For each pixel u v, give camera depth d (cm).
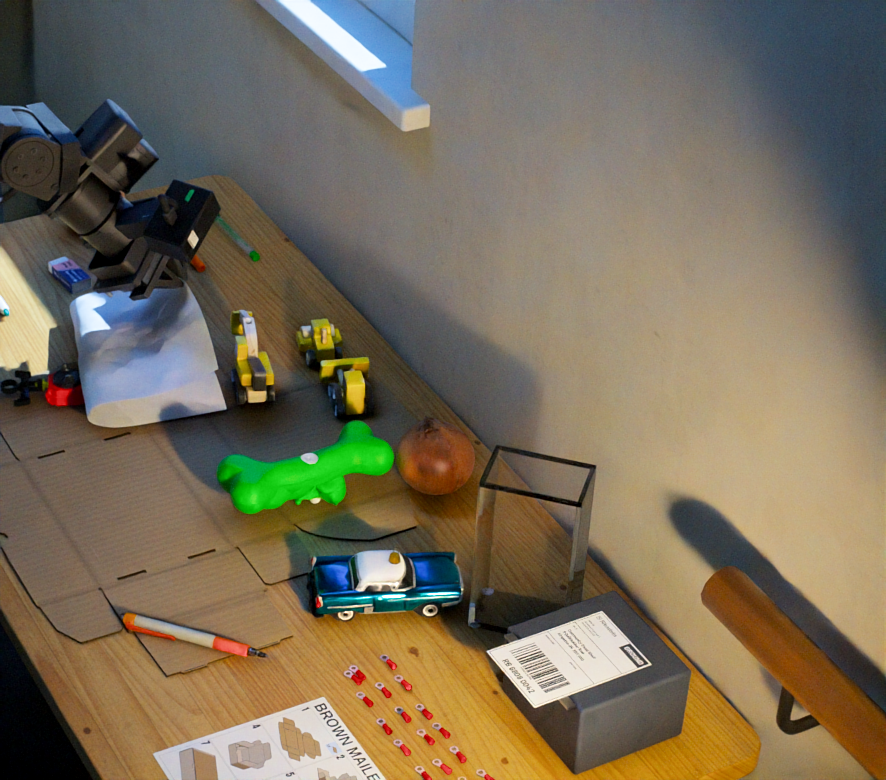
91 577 193.5
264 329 229.0
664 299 181.7
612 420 194.6
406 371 223.8
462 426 216.3
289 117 241.6
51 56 313.4
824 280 161.0
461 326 216.6
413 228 220.7
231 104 255.9
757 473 175.7
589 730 173.6
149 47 275.9
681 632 192.9
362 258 233.6
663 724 178.4
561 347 199.6
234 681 183.6
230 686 183.1
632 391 190.2
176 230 201.1
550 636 179.2
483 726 180.6
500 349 210.4
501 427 214.4
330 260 241.3
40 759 279.4
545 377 203.7
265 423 214.5
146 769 174.2
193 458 209.1
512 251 203.3
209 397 216.1
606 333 191.7
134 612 189.8
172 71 270.6
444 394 224.0
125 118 205.3
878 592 164.5
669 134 174.7
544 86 190.4
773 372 170.1
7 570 194.0
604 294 190.3
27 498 202.4
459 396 221.0
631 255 184.7
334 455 202.1
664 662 177.2
